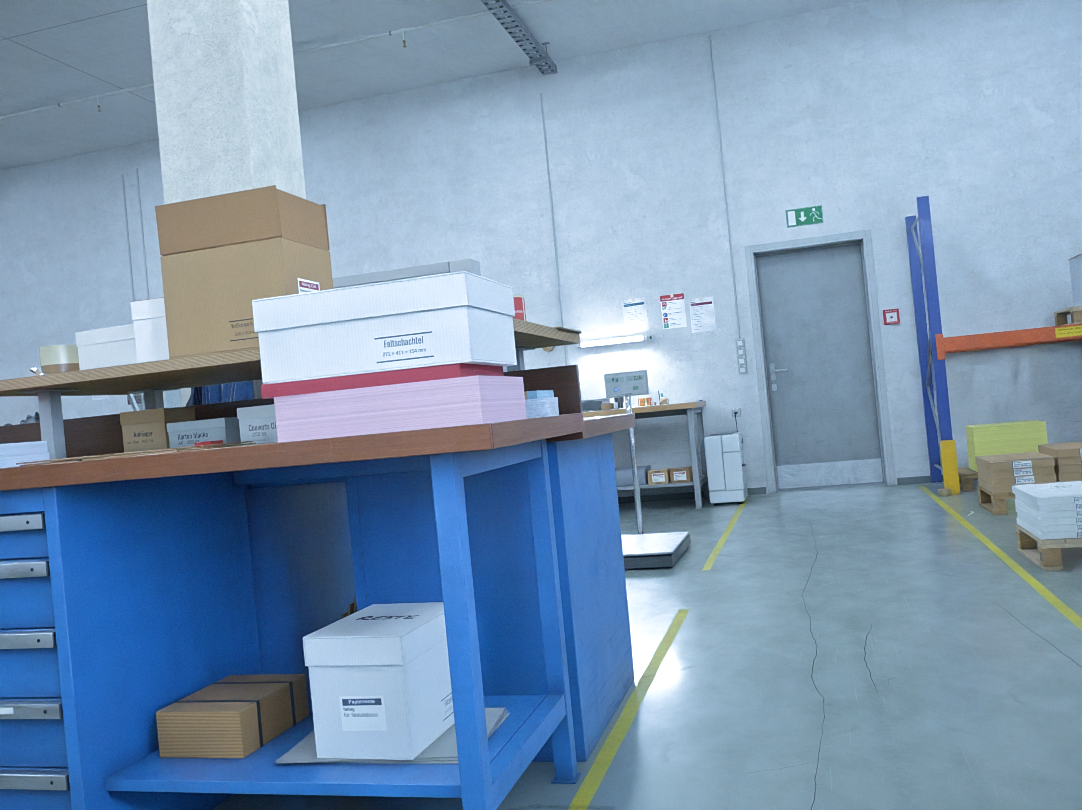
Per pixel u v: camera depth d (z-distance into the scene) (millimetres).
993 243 7771
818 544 5363
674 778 2237
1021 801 1943
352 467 2430
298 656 2824
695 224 8404
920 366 7851
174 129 4133
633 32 8217
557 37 8171
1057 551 4087
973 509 6147
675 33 8327
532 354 8815
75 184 10115
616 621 2888
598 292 8643
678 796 2133
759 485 8294
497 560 2448
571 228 8699
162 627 2198
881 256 8001
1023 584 3888
